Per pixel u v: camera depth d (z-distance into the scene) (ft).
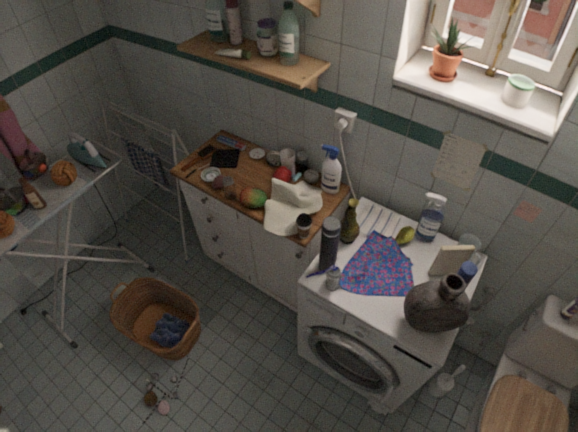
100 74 6.818
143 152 6.729
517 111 3.468
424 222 4.599
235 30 4.527
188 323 6.889
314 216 5.208
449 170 4.330
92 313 7.289
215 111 6.352
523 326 4.520
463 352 6.580
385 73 3.996
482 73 3.955
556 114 3.448
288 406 6.108
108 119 7.450
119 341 6.902
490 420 4.489
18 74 5.506
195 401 6.181
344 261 4.706
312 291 4.463
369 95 4.319
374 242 4.857
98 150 6.262
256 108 5.675
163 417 6.002
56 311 7.315
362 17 3.701
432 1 3.931
